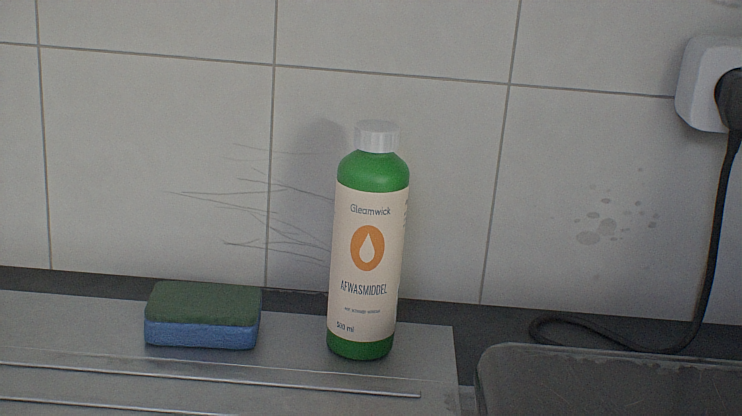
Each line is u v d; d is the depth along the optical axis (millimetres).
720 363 550
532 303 860
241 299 765
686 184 813
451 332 802
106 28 776
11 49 785
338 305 735
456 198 823
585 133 798
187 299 758
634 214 824
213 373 713
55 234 847
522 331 818
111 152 817
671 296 853
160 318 734
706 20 760
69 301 801
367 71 783
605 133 798
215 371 716
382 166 693
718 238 768
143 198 832
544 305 860
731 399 513
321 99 794
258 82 790
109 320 776
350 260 715
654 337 826
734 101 715
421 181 818
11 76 794
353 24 769
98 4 769
